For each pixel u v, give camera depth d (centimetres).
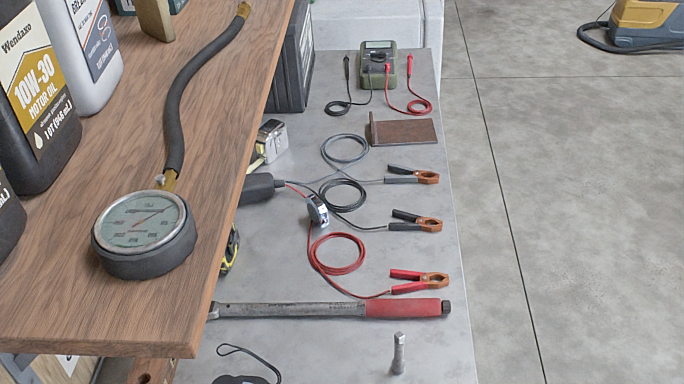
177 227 42.5
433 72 132.3
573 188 226.7
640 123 257.3
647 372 164.4
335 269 88.0
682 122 256.3
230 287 87.1
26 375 59.5
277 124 108.4
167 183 48.0
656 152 240.9
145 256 41.0
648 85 281.1
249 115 58.5
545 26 334.9
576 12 347.4
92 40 57.9
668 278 189.9
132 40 73.5
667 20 295.8
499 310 184.5
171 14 78.7
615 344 172.2
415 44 163.5
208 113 59.2
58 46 54.5
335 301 84.1
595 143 247.8
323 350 77.9
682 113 261.6
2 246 43.7
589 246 203.0
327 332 80.0
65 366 67.8
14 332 39.3
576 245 203.7
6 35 44.3
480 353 173.0
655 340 172.3
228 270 89.8
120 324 39.4
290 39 111.5
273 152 109.0
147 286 42.0
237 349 71.5
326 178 105.5
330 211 98.7
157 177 47.4
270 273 88.8
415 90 126.8
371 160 108.8
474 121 265.1
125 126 58.3
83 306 40.8
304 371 75.6
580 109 268.1
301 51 117.7
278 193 103.0
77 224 47.5
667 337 172.8
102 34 60.3
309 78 130.1
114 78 63.0
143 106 61.0
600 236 206.3
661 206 216.1
